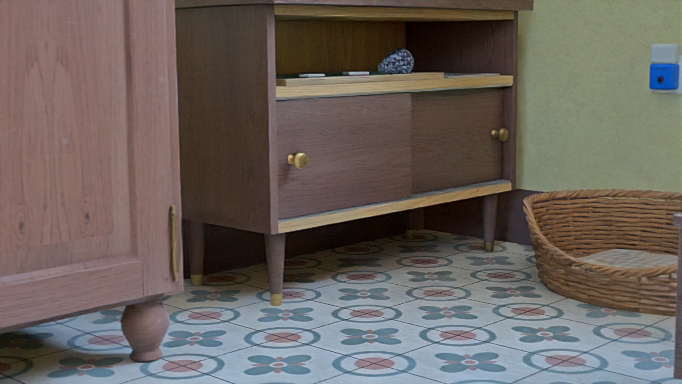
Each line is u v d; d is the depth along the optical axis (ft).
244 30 5.810
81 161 4.487
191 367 4.922
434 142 6.948
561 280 6.173
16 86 4.234
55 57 4.350
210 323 5.699
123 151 4.659
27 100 4.276
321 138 6.077
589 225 7.420
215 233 6.924
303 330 5.541
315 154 6.053
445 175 7.067
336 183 6.204
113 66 4.570
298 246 7.498
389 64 6.821
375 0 6.131
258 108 5.797
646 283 5.724
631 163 7.133
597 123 7.286
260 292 6.402
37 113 4.314
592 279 5.966
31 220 4.339
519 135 7.760
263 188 5.841
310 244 7.585
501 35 7.431
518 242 7.872
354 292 6.379
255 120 5.826
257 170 5.861
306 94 5.938
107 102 4.554
